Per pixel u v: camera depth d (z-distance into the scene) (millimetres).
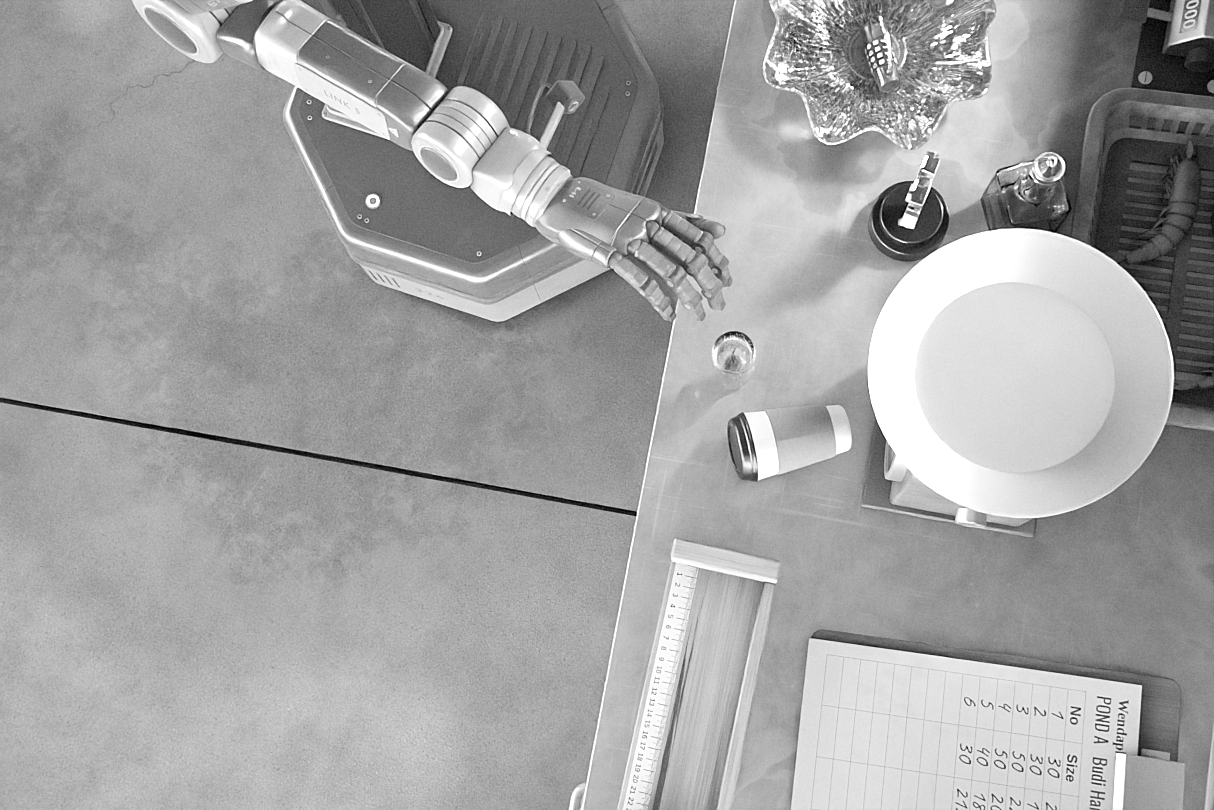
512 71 2140
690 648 1409
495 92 2137
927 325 1232
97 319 2370
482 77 2141
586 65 2137
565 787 2212
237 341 2353
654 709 1401
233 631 2276
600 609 2254
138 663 2276
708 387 1467
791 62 1483
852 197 1493
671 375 1471
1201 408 1429
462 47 2151
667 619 1415
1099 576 1418
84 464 2332
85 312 2373
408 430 2315
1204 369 1443
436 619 2264
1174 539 1420
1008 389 1221
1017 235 1222
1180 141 1478
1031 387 1220
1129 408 1205
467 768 2224
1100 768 1383
